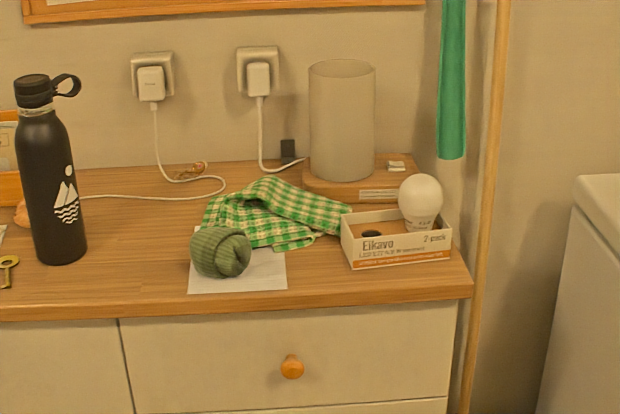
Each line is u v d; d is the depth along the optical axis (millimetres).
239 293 940
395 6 1207
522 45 1250
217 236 946
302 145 1307
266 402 1041
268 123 1285
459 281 952
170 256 1024
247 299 936
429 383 1046
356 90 1083
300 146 1308
